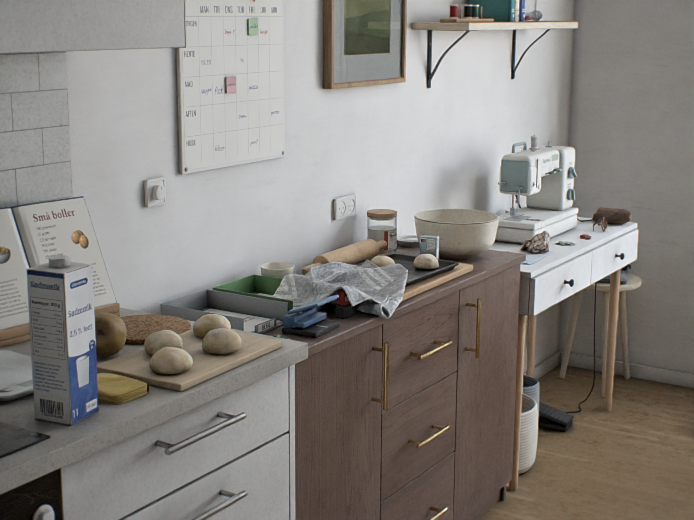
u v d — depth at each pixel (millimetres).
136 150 2543
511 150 4285
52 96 2304
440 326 2994
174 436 1862
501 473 3472
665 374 4710
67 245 2271
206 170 2744
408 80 3552
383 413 2785
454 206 3932
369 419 2728
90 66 2393
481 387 3267
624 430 4180
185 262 2735
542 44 4415
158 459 1834
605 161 4699
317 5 3079
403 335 2824
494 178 4185
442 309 2992
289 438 2158
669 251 4622
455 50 3799
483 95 4022
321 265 2974
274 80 2932
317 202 3195
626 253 4152
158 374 1884
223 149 2787
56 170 2337
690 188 4529
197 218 2753
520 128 4332
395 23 3408
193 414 1898
